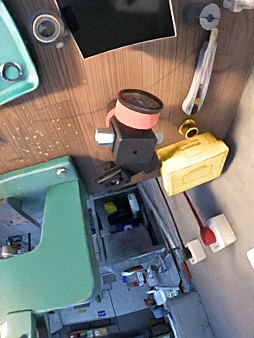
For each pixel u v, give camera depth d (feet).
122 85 0.679
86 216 0.890
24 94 0.575
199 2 0.459
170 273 5.345
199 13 0.412
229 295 1.491
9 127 0.656
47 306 0.575
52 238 0.762
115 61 0.590
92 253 0.763
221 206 1.435
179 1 0.448
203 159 0.940
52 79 0.572
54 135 0.772
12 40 0.405
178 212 2.621
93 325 16.941
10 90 0.525
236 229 1.270
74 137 0.817
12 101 0.576
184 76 0.713
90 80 0.623
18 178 0.829
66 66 0.551
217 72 0.727
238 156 1.085
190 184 1.139
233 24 0.539
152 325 12.286
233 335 1.489
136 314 17.745
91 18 0.308
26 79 0.523
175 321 2.691
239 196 1.166
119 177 0.936
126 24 0.323
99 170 1.064
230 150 1.153
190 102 0.796
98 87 0.657
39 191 0.961
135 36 0.349
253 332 1.157
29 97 0.593
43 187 0.945
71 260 0.700
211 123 1.008
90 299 0.642
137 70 0.642
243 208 1.144
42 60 0.503
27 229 1.003
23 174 0.827
